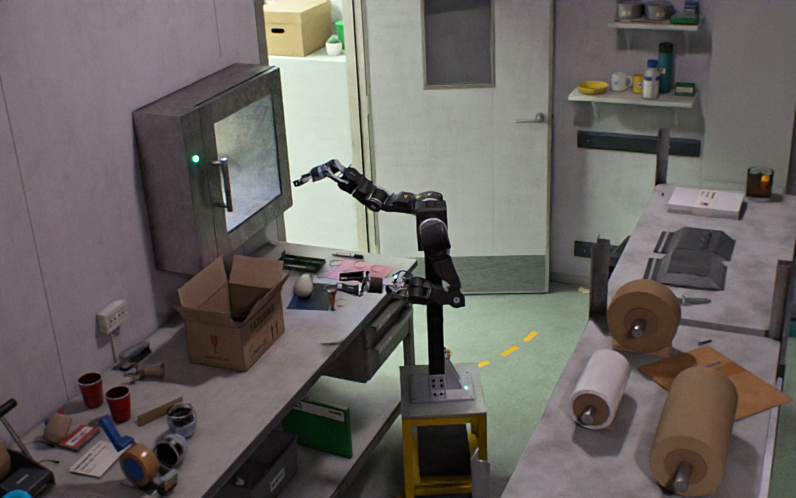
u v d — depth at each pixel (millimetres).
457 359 5024
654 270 2890
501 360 4996
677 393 2082
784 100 4772
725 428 1993
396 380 4457
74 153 3241
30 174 3070
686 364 2418
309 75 5369
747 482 2010
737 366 2399
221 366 3482
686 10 4825
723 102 4886
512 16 5008
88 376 3309
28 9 2981
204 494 2860
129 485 2904
